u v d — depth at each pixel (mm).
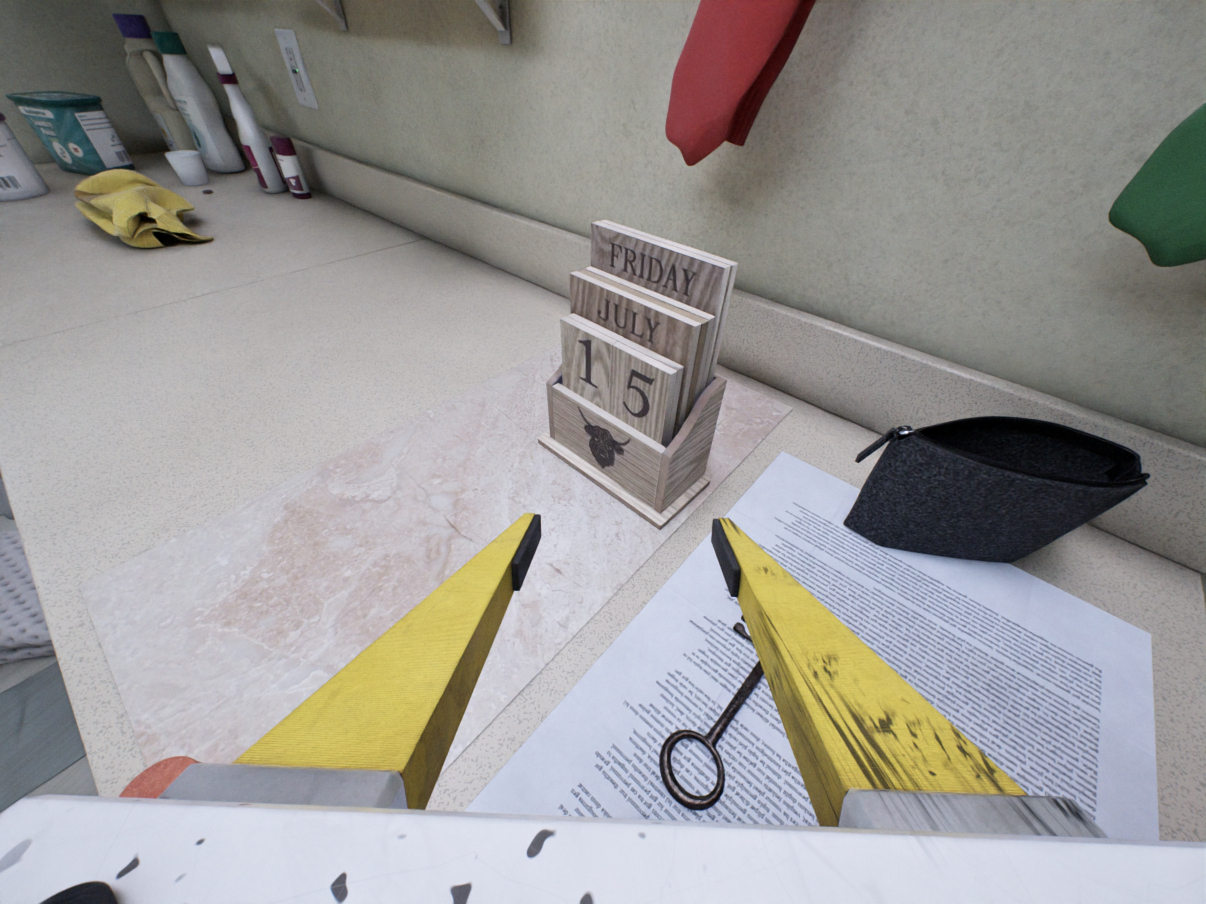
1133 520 396
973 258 395
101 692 285
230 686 289
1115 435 376
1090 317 366
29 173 972
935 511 346
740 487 437
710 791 260
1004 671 317
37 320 610
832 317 495
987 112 347
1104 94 308
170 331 603
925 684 309
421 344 606
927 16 343
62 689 1106
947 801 59
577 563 366
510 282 764
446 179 805
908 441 331
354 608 331
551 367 576
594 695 295
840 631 95
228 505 396
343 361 568
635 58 495
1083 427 387
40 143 1180
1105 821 257
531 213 712
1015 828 56
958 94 352
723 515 411
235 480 417
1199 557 380
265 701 284
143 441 449
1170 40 283
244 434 463
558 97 580
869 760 67
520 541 133
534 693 295
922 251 415
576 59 539
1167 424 368
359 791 59
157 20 1230
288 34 892
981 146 358
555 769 265
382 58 758
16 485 402
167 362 551
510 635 321
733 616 339
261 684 291
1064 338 382
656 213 571
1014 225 368
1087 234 345
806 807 256
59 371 528
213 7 1042
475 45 623
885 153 398
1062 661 324
